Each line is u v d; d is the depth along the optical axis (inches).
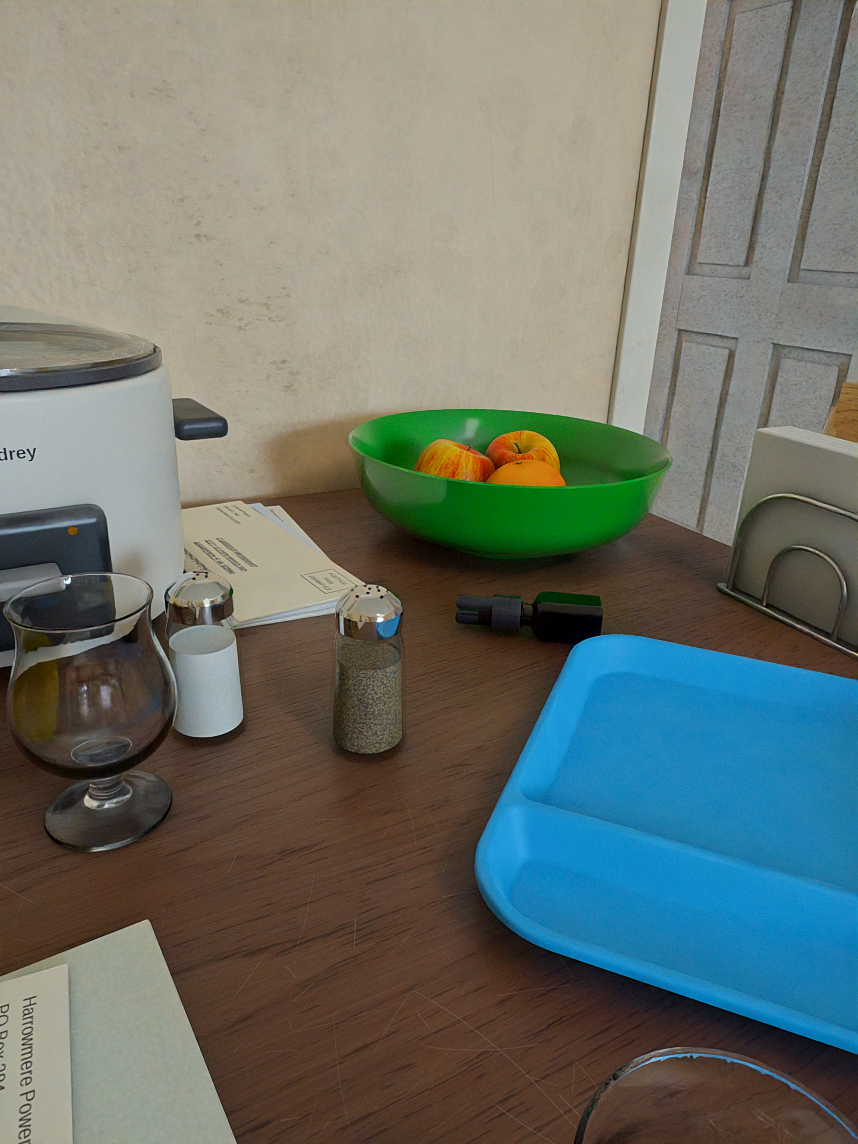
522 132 32.40
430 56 29.49
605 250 36.52
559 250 35.28
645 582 24.97
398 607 15.04
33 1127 8.77
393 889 12.73
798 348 74.80
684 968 11.45
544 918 12.19
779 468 22.40
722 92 77.57
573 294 36.50
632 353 38.92
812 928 11.98
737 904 12.33
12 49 23.41
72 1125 8.85
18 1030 9.81
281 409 31.47
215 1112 9.08
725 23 75.92
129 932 11.34
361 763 15.73
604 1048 10.36
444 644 20.53
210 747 16.00
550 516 22.91
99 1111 9.03
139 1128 8.88
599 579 25.03
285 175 28.44
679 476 89.67
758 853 13.73
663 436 91.18
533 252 34.66
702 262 82.43
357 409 33.12
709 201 80.50
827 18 67.21
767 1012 10.02
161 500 19.19
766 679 18.50
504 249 33.90
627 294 37.67
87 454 16.82
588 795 14.98
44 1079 9.26
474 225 32.80
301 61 27.38
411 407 34.37
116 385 17.17
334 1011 10.68
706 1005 11.02
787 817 14.65
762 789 15.38
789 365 75.59
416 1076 9.90
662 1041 10.49
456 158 31.39
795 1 69.86
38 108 24.21
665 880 12.68
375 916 12.20
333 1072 9.90
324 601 22.15
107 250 26.49
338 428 33.00
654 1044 10.44
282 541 26.22
